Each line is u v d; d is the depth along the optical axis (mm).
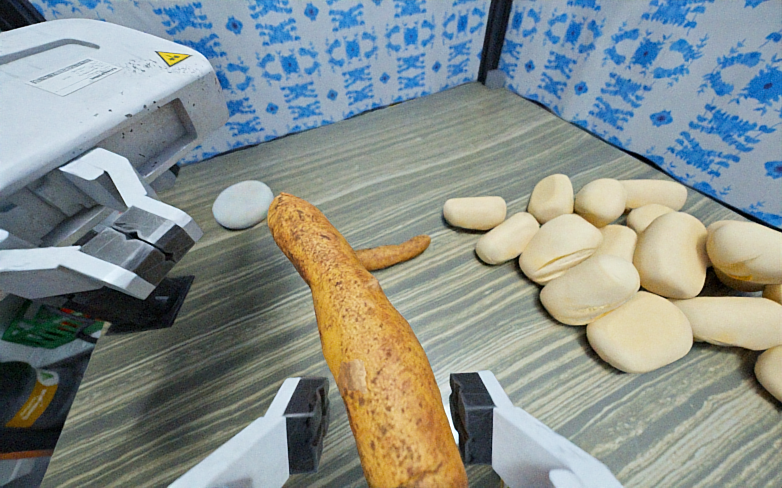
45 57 104
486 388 74
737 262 217
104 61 108
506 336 284
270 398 266
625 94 446
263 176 527
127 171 91
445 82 705
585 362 261
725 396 234
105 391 286
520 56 618
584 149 488
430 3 555
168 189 528
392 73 641
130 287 78
